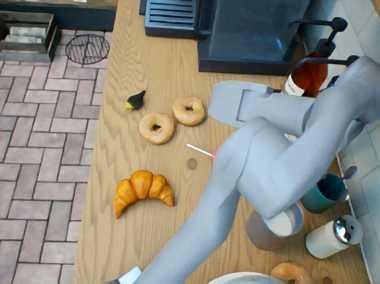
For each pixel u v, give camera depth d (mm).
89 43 2171
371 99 327
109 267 594
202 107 787
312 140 246
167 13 931
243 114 538
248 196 260
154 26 900
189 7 955
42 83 1956
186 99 788
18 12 2032
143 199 669
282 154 243
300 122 460
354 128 416
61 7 2051
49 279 1390
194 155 736
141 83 836
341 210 697
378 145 619
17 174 1633
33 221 1517
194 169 717
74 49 2129
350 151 716
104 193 668
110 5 2049
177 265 330
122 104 794
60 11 2078
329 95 273
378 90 345
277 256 632
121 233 628
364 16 673
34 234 1485
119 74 845
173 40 932
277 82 882
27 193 1584
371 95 326
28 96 1895
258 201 252
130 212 652
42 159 1691
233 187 266
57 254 1448
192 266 328
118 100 799
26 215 1527
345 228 535
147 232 634
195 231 307
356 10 703
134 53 890
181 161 725
